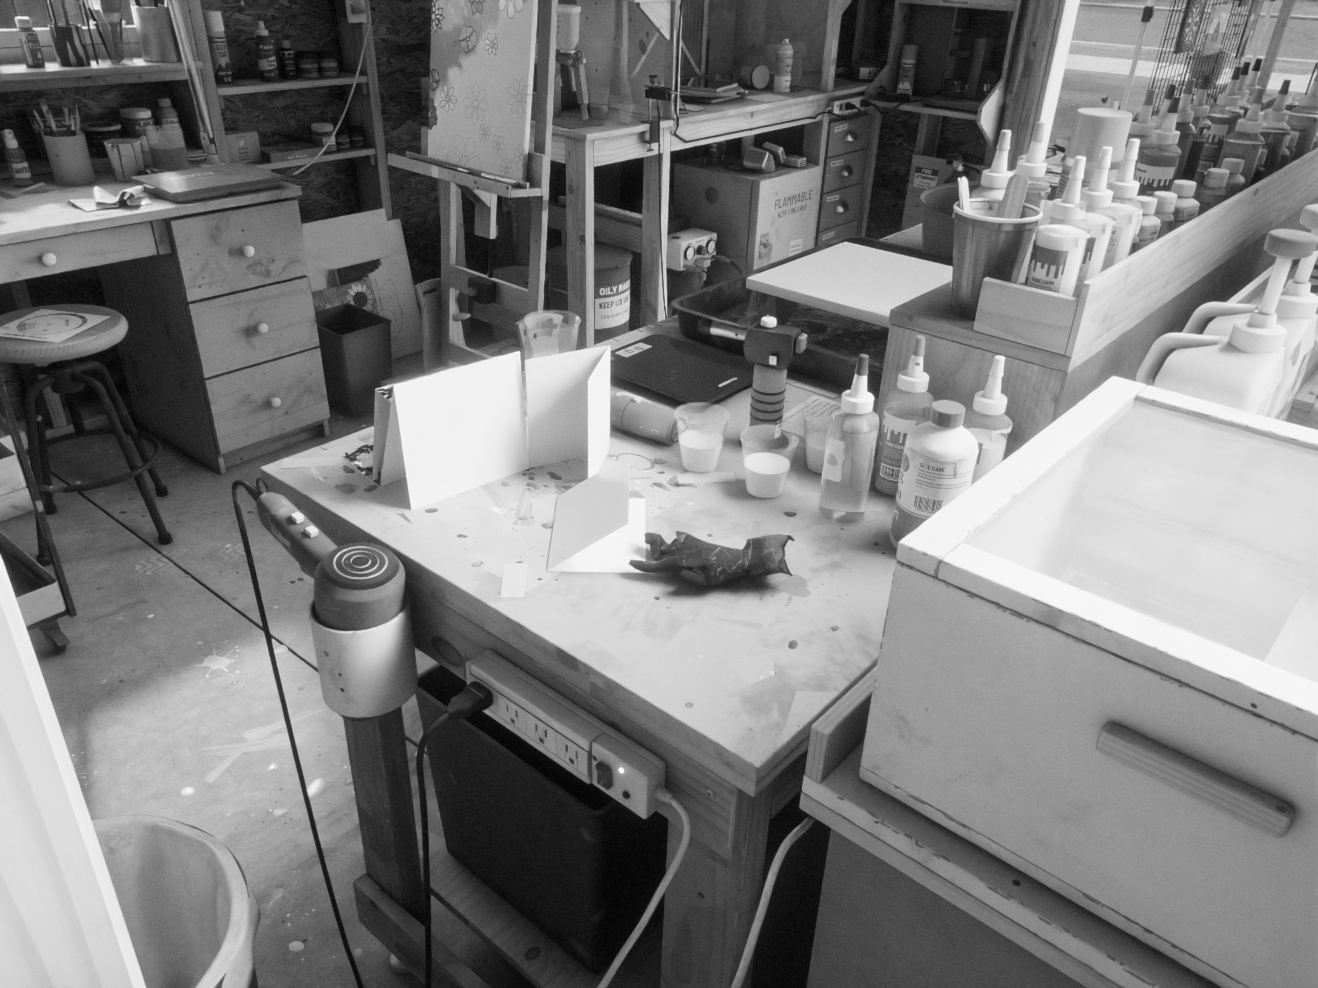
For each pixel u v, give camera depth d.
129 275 2.846
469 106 2.862
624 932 1.391
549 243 4.540
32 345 2.302
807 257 1.764
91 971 0.309
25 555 2.260
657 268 3.670
